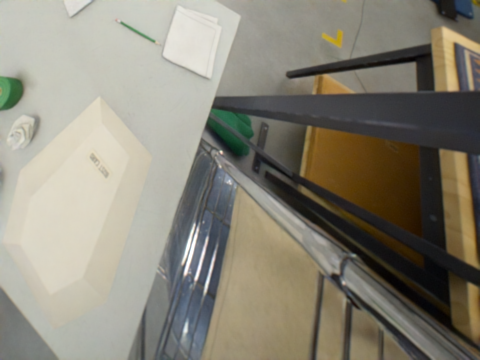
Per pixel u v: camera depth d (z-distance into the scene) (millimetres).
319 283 157
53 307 318
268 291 280
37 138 423
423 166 555
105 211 352
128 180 383
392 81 1345
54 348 316
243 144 1080
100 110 432
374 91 1316
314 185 741
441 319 933
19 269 347
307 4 1550
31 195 353
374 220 539
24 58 486
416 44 1451
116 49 501
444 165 497
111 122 424
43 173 375
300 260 299
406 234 474
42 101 451
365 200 880
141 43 508
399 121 148
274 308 271
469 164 477
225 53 505
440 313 940
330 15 1520
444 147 135
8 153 412
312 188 743
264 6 1533
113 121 429
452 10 1526
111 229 353
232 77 1324
